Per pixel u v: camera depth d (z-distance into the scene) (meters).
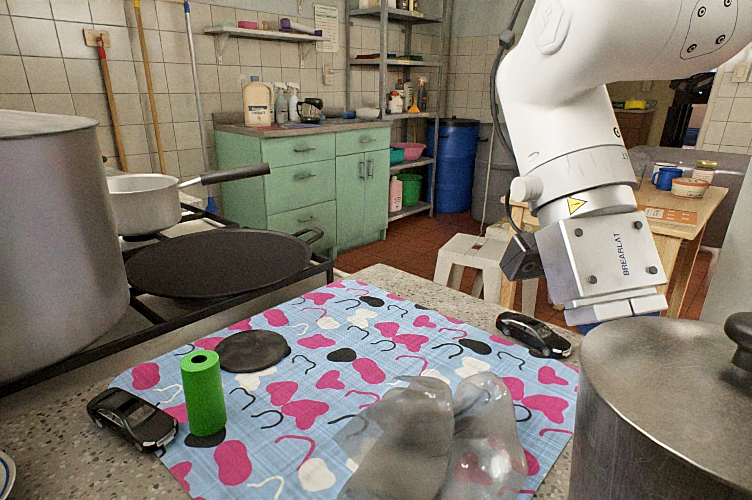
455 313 0.538
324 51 3.076
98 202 0.430
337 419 0.366
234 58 2.610
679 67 0.290
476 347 0.467
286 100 2.947
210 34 2.474
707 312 1.682
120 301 0.470
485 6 3.830
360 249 3.187
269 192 2.450
